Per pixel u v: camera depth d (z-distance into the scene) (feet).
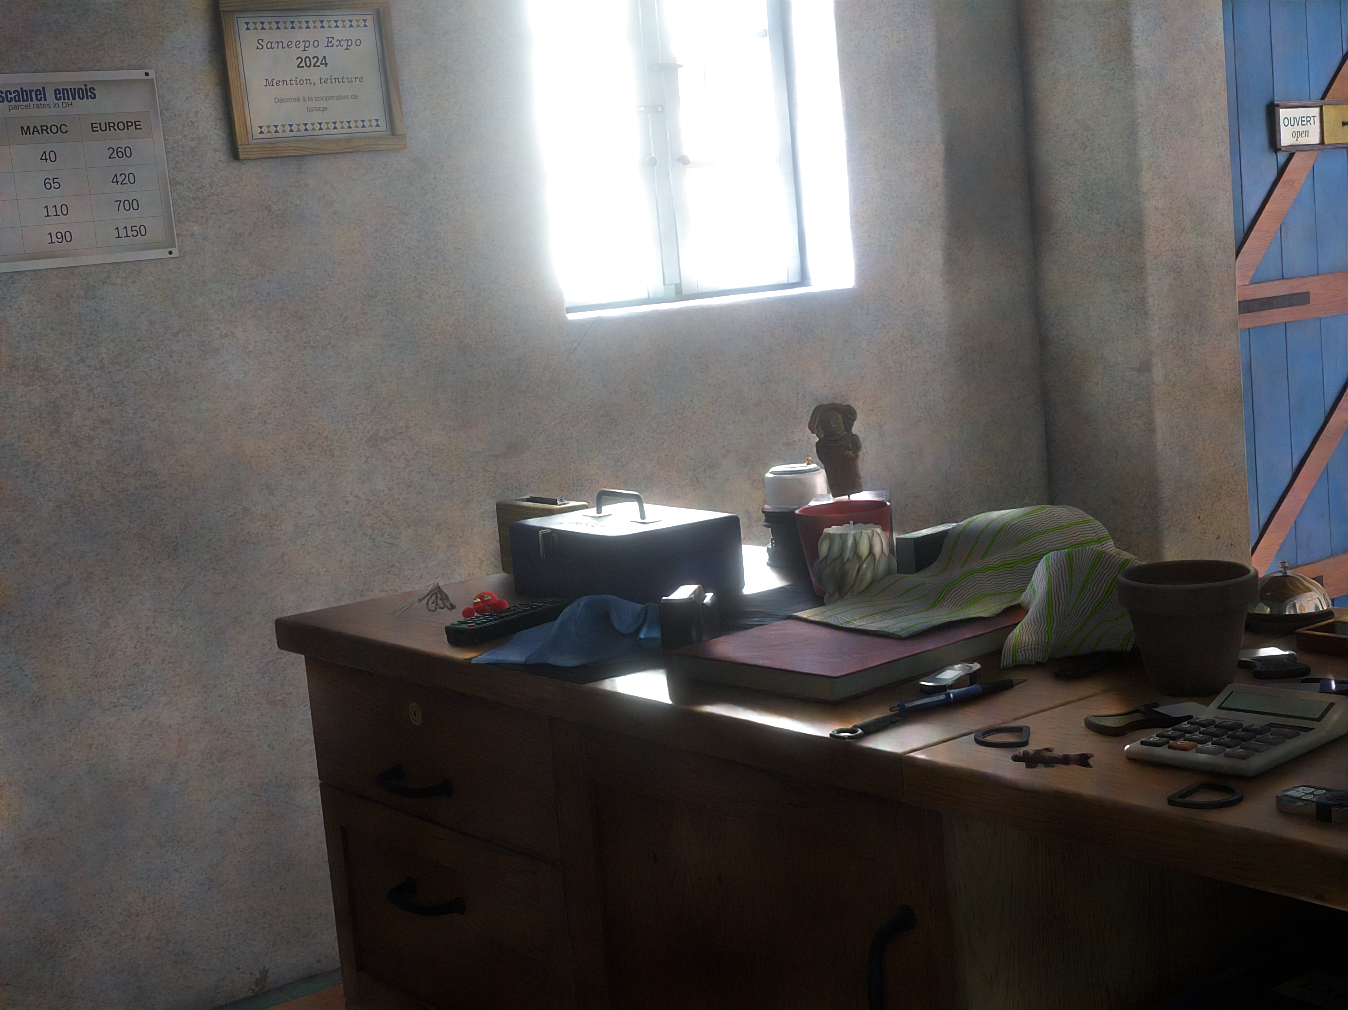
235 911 12.036
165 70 11.499
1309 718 4.724
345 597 12.381
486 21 12.788
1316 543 18.628
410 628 7.318
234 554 11.915
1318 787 4.243
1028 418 16.068
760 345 14.316
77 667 11.360
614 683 6.065
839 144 14.757
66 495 11.274
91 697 11.419
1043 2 15.522
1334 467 18.740
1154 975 5.548
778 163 15.051
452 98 12.662
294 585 12.165
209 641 11.845
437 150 12.615
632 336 13.622
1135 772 4.604
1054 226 15.781
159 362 11.567
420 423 12.644
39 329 11.130
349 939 7.894
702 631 6.194
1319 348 18.501
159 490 11.608
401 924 7.561
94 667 11.421
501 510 8.320
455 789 6.999
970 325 15.614
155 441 11.579
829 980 5.488
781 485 7.871
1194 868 4.237
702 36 14.562
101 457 11.388
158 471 11.599
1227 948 5.745
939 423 15.458
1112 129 15.165
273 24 11.849
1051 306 15.938
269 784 12.132
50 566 11.238
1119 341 15.430
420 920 7.428
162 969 11.767
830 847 5.395
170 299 11.587
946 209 15.385
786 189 15.108
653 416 13.765
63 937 11.388
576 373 13.359
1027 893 5.212
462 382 12.819
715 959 5.915
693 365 13.955
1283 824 4.127
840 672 5.542
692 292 14.610
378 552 12.506
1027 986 5.230
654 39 14.280
